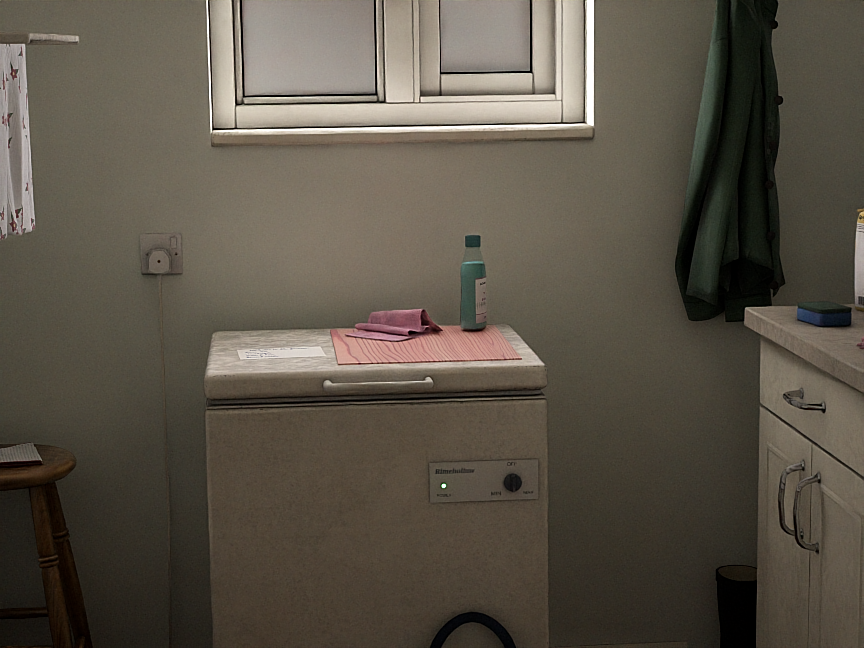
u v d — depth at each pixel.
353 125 3.781
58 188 3.644
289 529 3.201
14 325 3.679
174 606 3.804
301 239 3.708
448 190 3.721
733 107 3.572
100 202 3.657
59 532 3.638
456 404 3.196
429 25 3.784
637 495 3.864
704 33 3.721
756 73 3.580
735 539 3.901
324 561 3.216
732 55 3.568
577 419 3.825
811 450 3.143
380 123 3.786
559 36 3.794
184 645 3.820
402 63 3.771
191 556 3.791
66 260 3.669
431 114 3.793
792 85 3.756
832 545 3.031
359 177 3.699
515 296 3.770
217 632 3.218
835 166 3.792
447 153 3.709
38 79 3.607
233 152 3.667
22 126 2.818
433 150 3.705
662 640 3.921
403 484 3.208
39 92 3.611
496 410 3.203
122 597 3.790
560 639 3.899
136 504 3.762
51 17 3.590
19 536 3.749
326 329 3.620
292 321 3.733
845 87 3.768
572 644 3.903
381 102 3.798
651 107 3.735
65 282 3.675
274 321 3.729
